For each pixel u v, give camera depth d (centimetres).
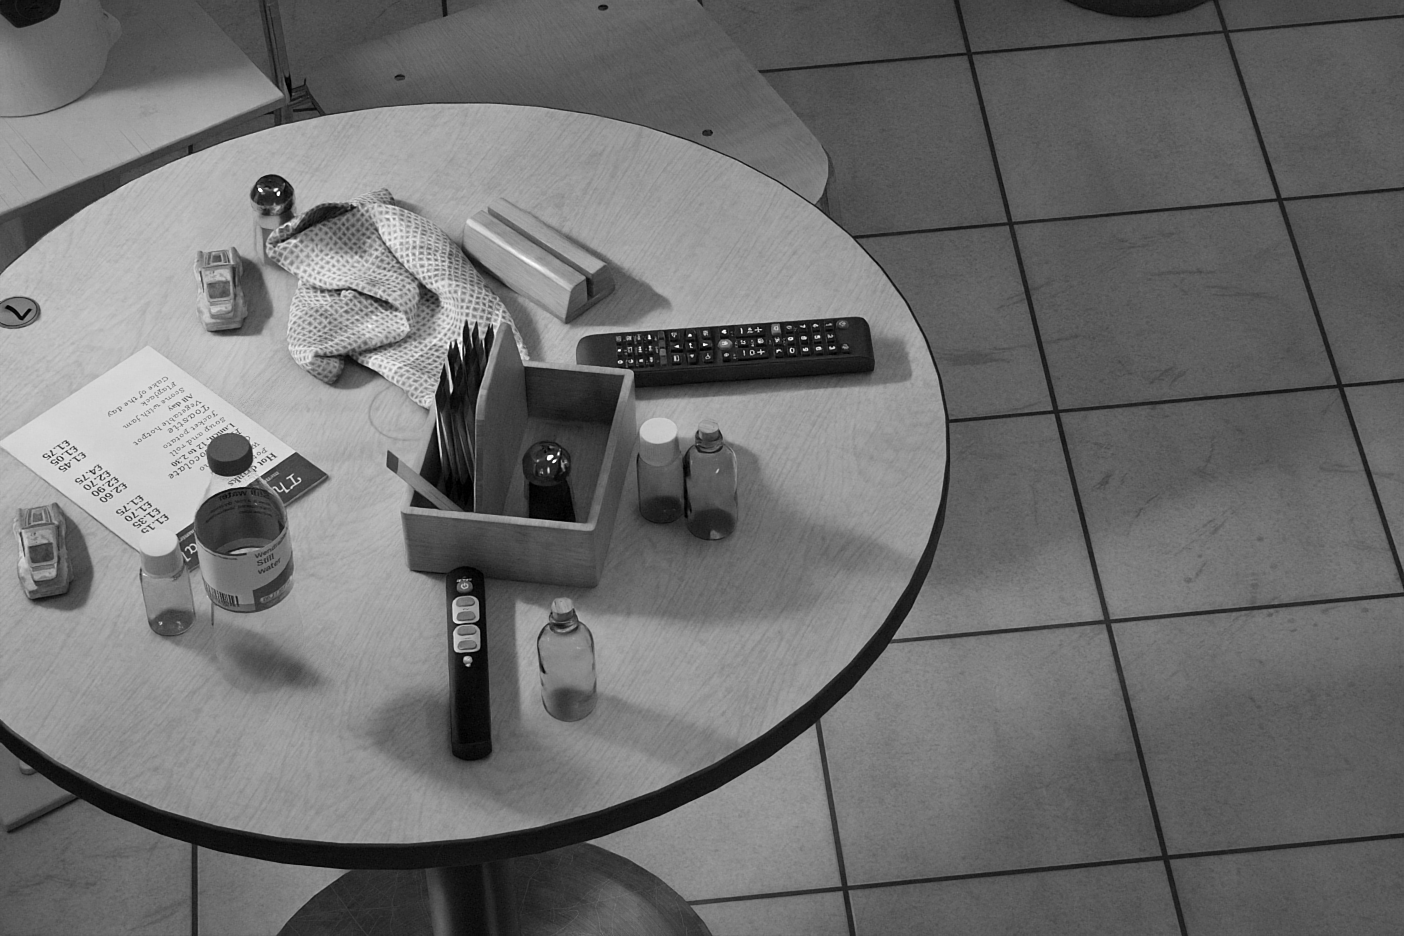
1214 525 377.9
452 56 363.0
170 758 261.4
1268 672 363.7
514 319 292.7
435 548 271.3
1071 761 356.2
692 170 304.9
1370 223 410.0
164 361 289.8
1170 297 402.3
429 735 262.2
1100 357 395.9
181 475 280.8
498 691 265.0
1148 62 430.8
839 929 342.6
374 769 260.2
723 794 354.4
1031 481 383.0
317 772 260.1
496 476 272.8
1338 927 341.5
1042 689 362.8
